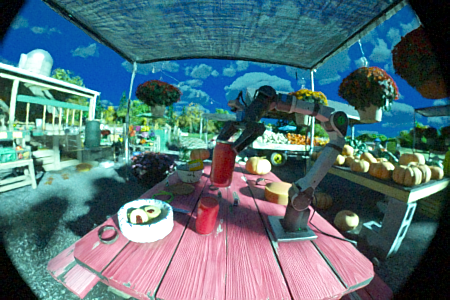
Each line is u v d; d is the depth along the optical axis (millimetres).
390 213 597
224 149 348
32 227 564
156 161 2027
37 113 2615
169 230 351
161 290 181
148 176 2138
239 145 357
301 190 372
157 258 268
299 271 227
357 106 994
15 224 457
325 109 351
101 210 1277
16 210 592
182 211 514
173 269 244
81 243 229
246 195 725
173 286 197
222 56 2099
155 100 2001
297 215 378
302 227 381
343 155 1648
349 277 162
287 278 214
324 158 362
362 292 223
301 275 214
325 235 342
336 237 312
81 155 2789
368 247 695
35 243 453
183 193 677
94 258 204
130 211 357
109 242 267
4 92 1399
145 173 2015
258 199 675
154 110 2103
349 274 170
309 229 377
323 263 231
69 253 362
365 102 866
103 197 1589
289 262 263
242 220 485
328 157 354
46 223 707
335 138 350
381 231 627
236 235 396
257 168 1099
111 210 1337
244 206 600
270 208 577
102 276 171
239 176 1084
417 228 561
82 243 230
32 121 2514
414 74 352
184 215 497
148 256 268
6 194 666
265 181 976
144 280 195
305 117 1964
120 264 217
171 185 768
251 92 4737
